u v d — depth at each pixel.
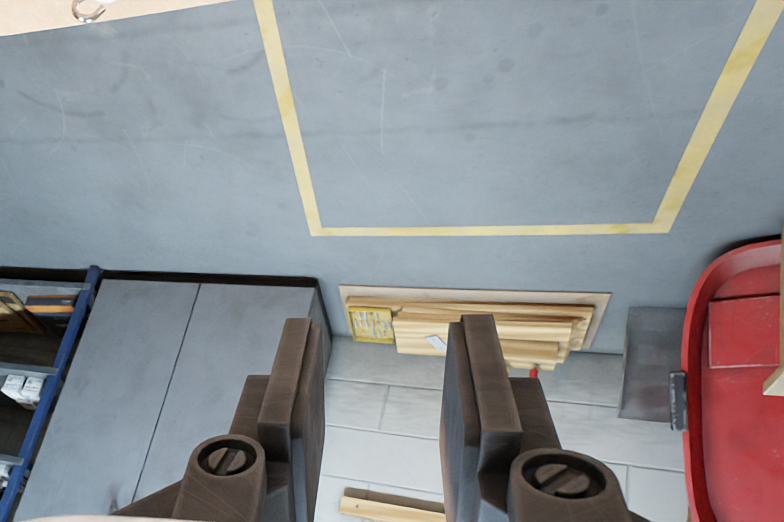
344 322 2.621
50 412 3.092
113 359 2.530
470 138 1.672
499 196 1.816
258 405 0.125
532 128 1.602
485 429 0.096
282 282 2.462
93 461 2.366
